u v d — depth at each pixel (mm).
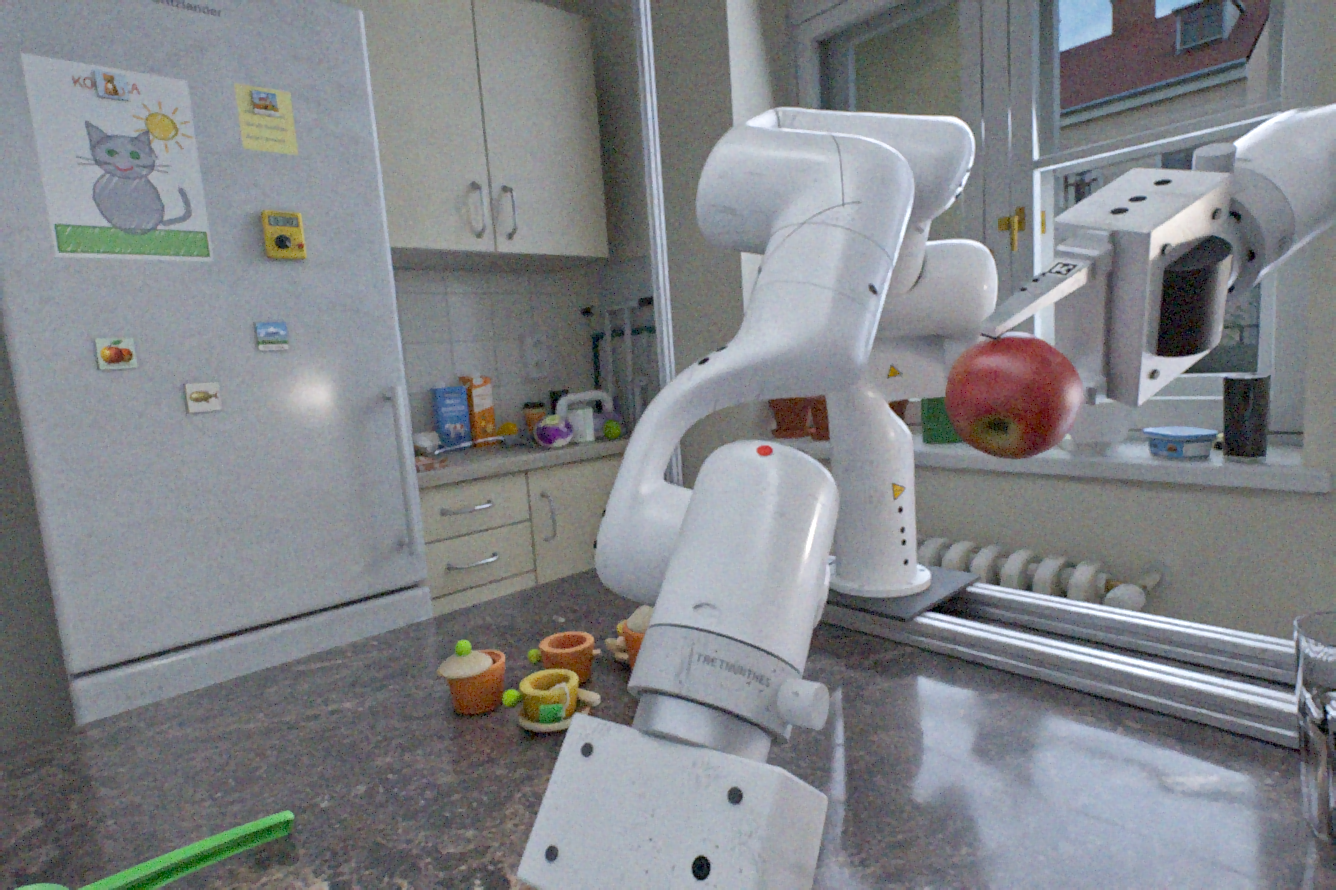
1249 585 1238
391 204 1759
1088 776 517
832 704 648
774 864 259
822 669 721
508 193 1967
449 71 1840
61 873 492
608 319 2410
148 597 1193
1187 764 523
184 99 1194
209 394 1233
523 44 1976
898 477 810
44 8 1074
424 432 2055
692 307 2175
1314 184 394
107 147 1130
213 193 1227
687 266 2167
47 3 1076
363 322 1402
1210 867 423
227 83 1234
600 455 2054
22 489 1589
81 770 627
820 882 433
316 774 594
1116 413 1395
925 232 650
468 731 647
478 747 618
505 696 635
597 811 294
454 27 1844
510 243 1978
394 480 1456
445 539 1794
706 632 308
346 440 1391
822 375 436
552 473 1985
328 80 1340
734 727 293
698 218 499
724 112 1977
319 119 1333
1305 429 1156
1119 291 372
